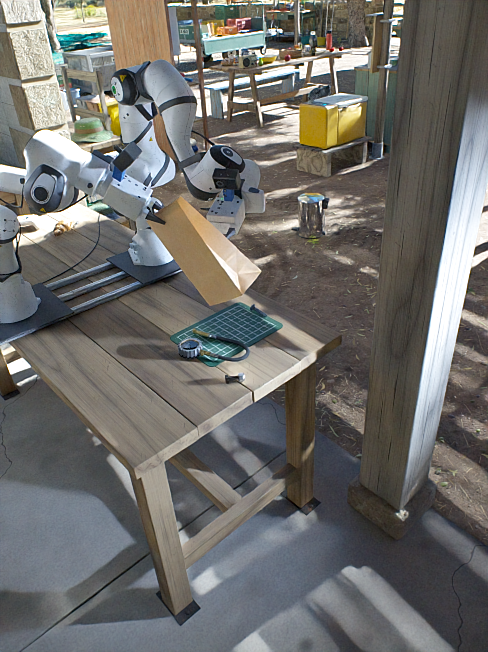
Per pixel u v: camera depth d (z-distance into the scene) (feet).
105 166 3.969
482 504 6.520
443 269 4.358
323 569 5.930
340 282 11.425
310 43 26.453
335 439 7.584
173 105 4.887
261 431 7.799
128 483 7.132
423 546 6.091
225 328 5.415
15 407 8.596
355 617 5.467
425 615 5.441
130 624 5.548
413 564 5.914
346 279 11.519
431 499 6.381
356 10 45.821
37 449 7.770
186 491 6.960
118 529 6.534
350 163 18.516
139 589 5.865
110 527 6.565
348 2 45.954
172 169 6.200
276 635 5.365
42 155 3.858
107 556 6.231
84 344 5.345
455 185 3.939
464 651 5.133
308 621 5.462
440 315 4.680
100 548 6.326
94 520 6.666
